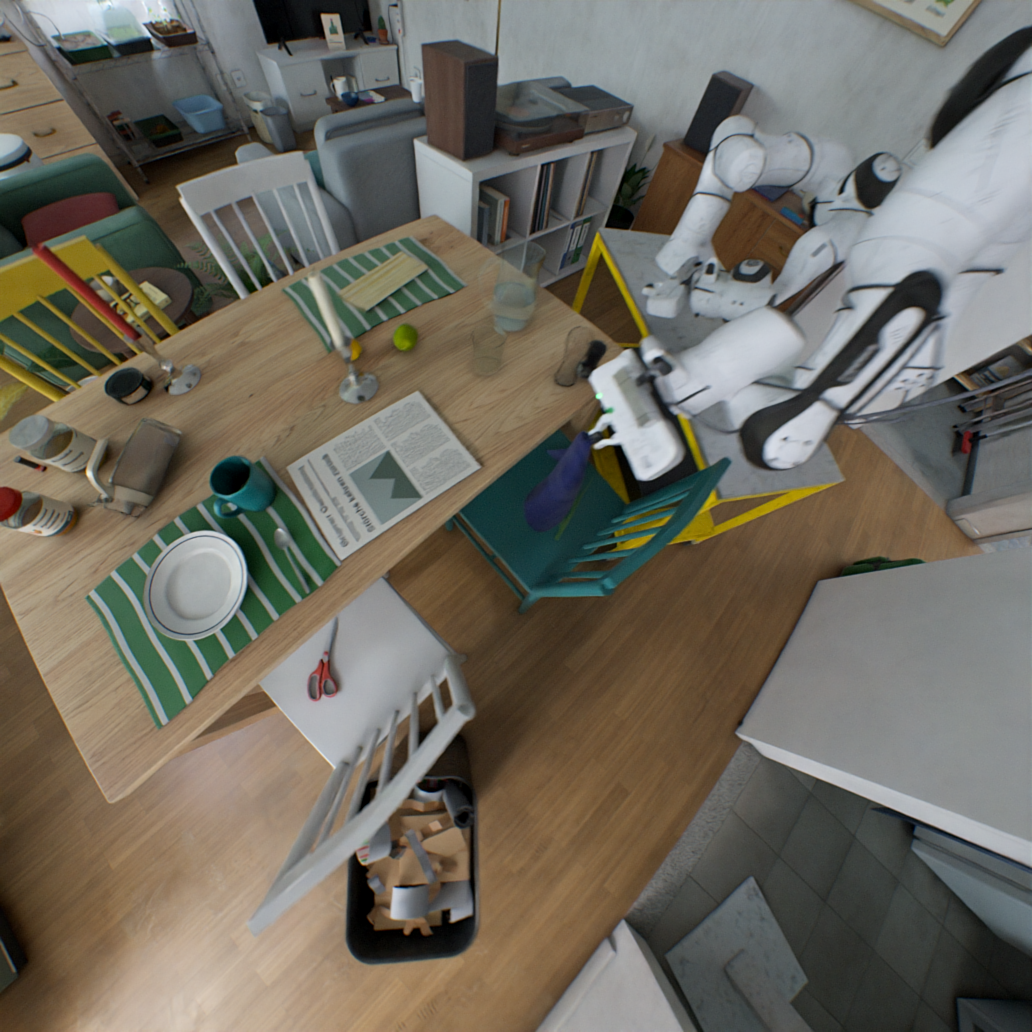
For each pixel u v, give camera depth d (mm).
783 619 1468
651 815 1133
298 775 1042
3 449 576
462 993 878
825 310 1639
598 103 1306
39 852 842
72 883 831
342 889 942
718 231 1593
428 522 651
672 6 1321
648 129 1757
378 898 637
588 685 1277
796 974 972
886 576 1215
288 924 886
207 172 2105
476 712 1197
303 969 849
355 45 2257
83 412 627
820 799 1209
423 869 639
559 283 2036
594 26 1560
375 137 1096
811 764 946
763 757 1247
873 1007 960
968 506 1760
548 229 1613
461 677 625
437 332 811
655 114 1681
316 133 1058
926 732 737
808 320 1730
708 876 1074
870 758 799
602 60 1652
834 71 1145
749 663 1378
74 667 475
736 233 1541
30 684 992
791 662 1313
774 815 1171
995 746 609
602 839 1088
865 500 1796
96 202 1157
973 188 227
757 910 1037
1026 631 705
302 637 552
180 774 984
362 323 793
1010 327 1198
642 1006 753
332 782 633
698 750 1232
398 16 2162
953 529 1838
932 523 1825
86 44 1471
